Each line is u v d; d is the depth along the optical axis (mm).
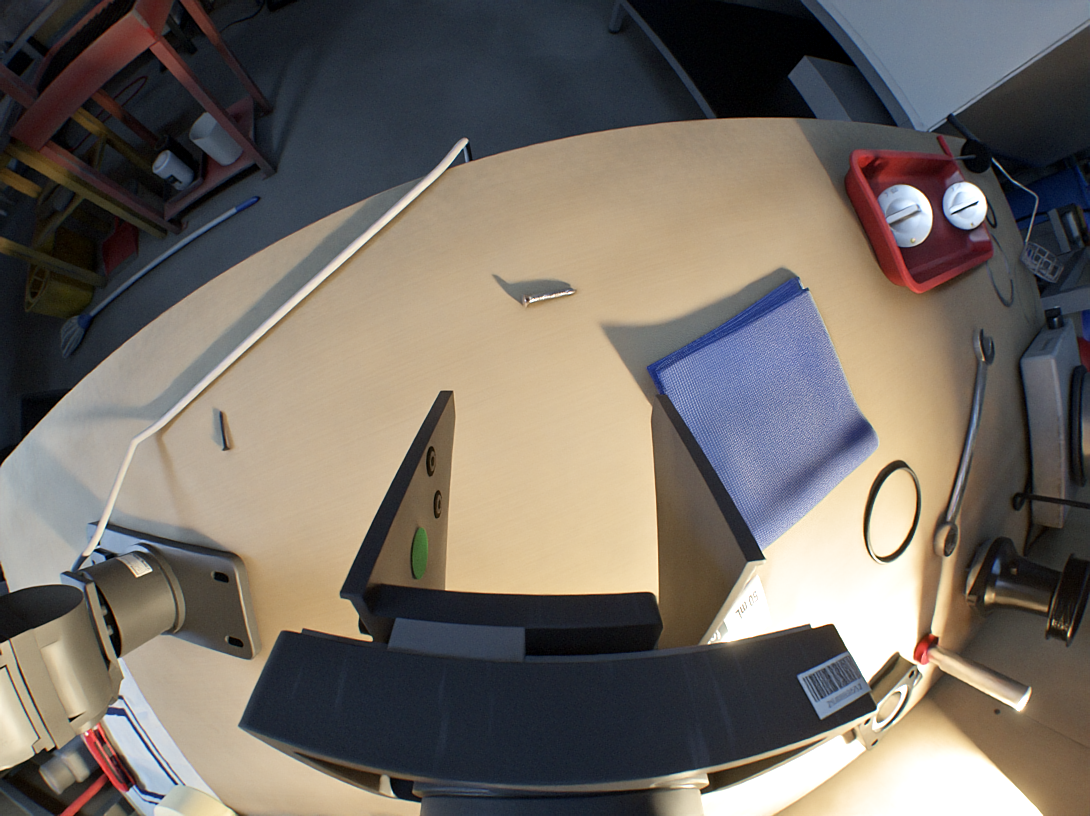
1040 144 379
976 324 247
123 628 110
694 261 212
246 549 181
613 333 206
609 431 203
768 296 213
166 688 163
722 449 201
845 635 215
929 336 234
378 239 196
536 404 200
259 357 187
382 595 59
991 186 277
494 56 1142
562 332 203
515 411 199
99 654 84
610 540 201
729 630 189
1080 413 181
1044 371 213
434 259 198
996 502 244
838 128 236
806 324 210
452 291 199
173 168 776
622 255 208
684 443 98
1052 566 209
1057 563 205
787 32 1047
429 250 198
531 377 201
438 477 105
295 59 1064
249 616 172
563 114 1153
